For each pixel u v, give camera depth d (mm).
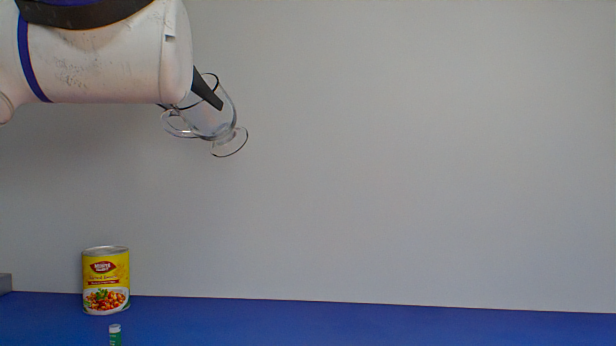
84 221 975
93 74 441
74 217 977
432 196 889
